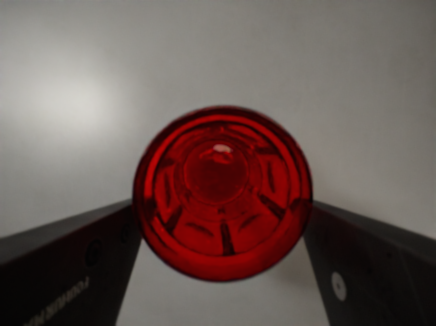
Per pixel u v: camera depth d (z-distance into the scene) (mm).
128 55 173
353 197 200
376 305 54
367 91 189
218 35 176
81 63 172
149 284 199
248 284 205
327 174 196
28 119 175
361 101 190
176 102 180
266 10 176
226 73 180
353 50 184
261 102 184
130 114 179
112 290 75
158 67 176
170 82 178
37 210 184
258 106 185
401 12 182
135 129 181
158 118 181
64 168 181
